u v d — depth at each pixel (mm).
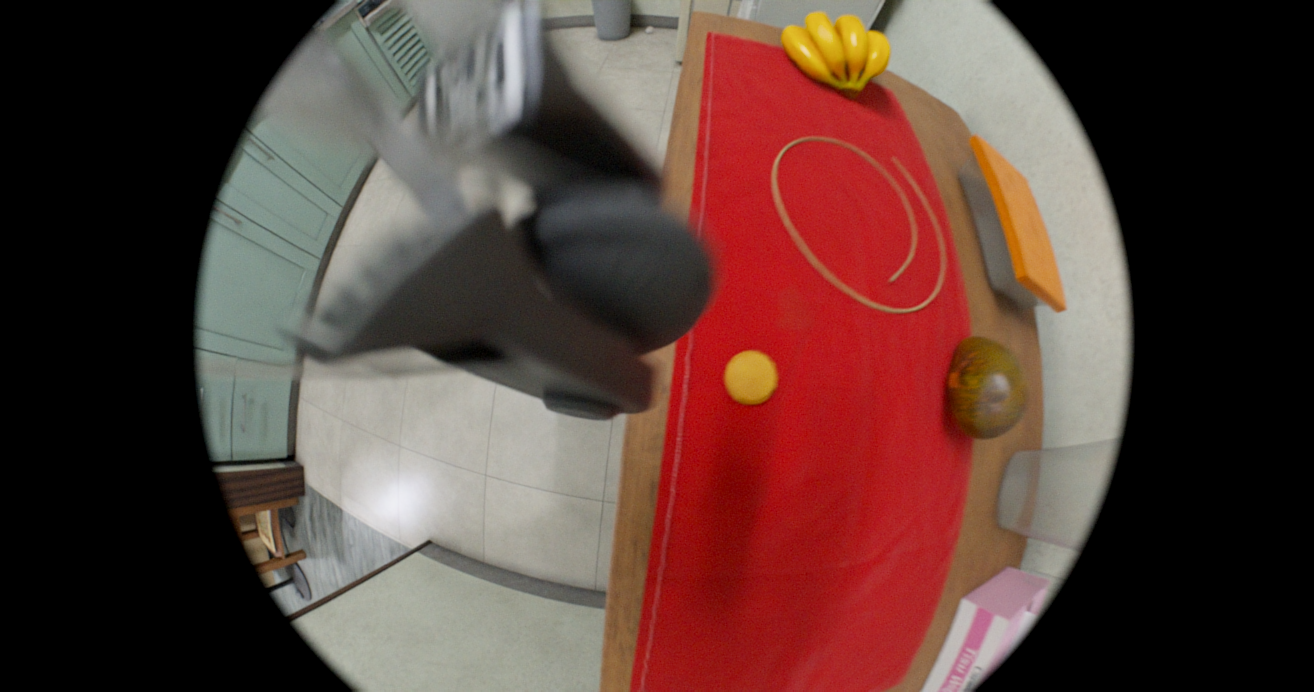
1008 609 95
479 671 318
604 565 789
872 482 176
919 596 153
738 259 205
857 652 142
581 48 1289
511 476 833
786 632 150
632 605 154
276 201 530
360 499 747
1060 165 150
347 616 263
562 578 769
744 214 213
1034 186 210
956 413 162
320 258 861
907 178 241
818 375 191
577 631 549
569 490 837
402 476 794
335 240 955
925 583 156
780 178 224
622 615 152
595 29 1356
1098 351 126
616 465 862
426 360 888
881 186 233
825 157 234
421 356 890
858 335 198
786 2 476
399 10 642
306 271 789
